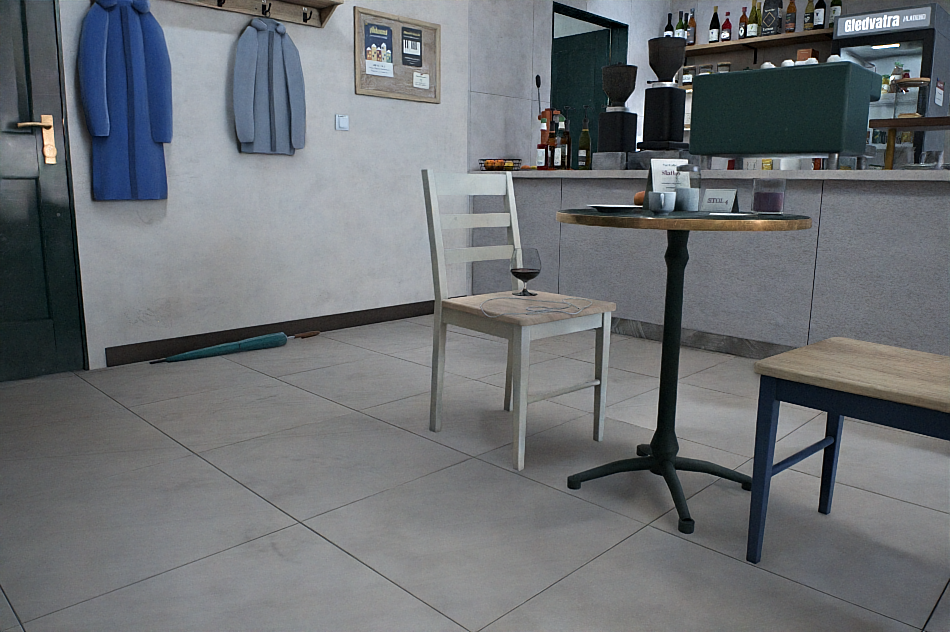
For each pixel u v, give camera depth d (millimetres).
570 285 4070
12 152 2701
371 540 1606
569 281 4072
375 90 3878
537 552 1562
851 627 1291
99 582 1413
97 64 2778
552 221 4104
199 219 3281
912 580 1448
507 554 1552
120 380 2869
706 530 1667
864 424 2427
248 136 3298
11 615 1291
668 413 1841
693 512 1760
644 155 3744
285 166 3563
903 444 2235
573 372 3084
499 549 1574
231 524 1672
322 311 3845
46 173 2797
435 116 4229
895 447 2208
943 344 2765
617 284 3840
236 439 2230
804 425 2414
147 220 3111
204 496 1819
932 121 2640
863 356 1509
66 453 2087
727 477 1884
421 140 4178
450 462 2069
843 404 1339
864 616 1325
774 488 1904
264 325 3595
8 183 2711
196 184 3247
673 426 1854
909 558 1537
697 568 1499
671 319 1797
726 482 1942
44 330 2872
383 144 3983
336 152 3768
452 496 1841
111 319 3058
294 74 3427
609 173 3728
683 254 1759
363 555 1540
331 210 3797
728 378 3006
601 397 2218
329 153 3738
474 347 3535
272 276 3597
